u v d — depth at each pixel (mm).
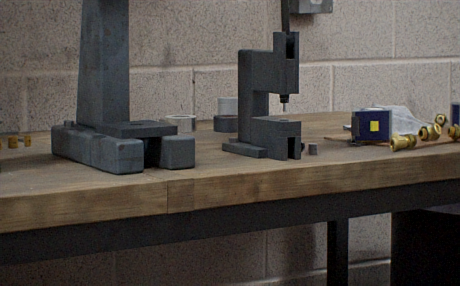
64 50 2110
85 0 1669
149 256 2252
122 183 1428
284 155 1644
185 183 1470
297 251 2470
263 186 1544
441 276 2207
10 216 1331
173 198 1461
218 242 2347
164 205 1454
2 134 1994
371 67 2553
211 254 2339
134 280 2237
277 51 1642
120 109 1653
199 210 1515
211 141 1898
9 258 1361
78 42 2125
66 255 1405
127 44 1652
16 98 2062
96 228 1427
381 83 2574
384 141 1841
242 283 2394
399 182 1690
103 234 1433
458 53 2710
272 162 1628
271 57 1658
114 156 1496
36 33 2074
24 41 2062
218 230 1535
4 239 1355
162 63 2234
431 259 2223
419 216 2244
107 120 1642
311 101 2461
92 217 1395
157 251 2262
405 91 2619
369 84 2553
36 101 2084
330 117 2334
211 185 1494
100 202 1400
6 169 1559
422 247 2241
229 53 2325
